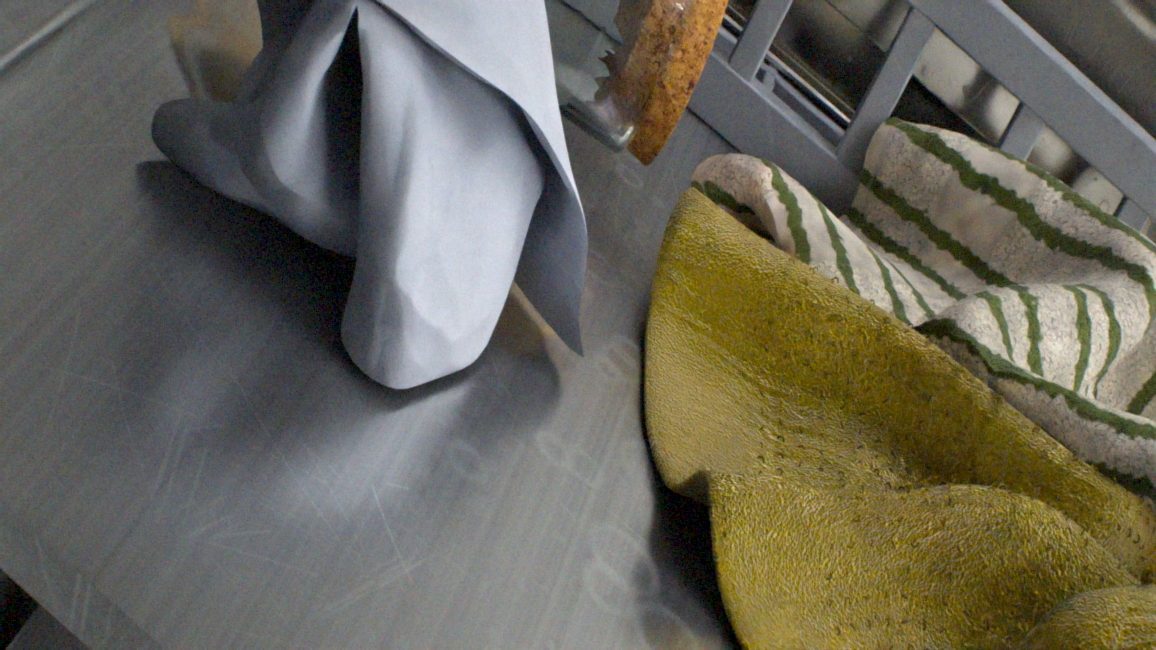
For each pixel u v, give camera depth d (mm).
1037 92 783
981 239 766
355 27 567
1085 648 574
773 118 811
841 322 654
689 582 572
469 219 548
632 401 625
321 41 519
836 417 659
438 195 539
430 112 531
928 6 784
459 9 538
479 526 530
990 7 778
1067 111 782
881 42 861
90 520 441
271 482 490
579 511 564
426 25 521
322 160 541
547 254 598
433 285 543
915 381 651
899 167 789
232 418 499
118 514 448
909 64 793
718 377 658
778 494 572
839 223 745
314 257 573
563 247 588
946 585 604
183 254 535
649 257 702
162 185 552
